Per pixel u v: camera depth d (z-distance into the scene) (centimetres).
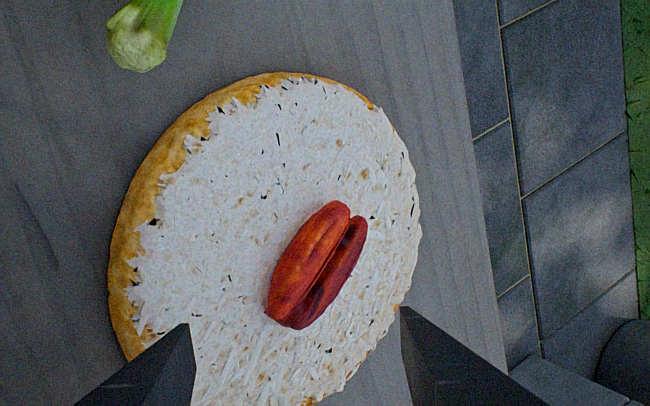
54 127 15.2
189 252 16.0
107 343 16.8
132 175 16.3
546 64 142.2
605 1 148.0
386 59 19.6
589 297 166.3
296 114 16.8
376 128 18.2
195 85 16.7
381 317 19.6
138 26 13.9
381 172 18.6
